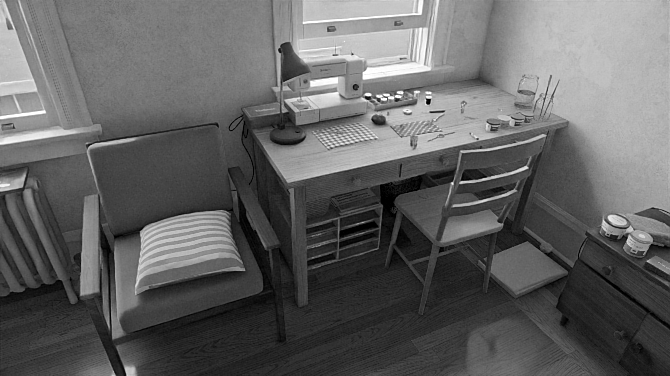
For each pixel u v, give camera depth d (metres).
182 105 2.050
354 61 2.059
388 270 2.309
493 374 1.801
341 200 2.262
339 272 2.289
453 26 2.469
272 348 1.888
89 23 1.728
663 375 1.572
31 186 1.791
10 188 1.708
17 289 1.913
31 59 1.744
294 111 2.022
